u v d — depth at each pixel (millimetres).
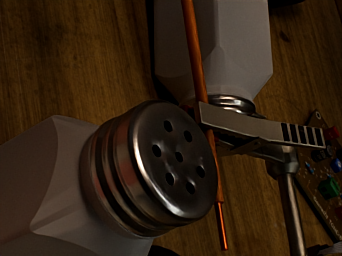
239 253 423
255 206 450
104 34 406
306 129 306
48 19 378
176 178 244
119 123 245
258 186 460
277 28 551
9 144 282
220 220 266
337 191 498
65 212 247
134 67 414
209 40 398
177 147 250
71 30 388
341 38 628
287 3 546
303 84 549
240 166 454
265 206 458
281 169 317
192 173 251
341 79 599
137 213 241
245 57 407
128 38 420
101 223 249
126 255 259
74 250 253
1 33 351
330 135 532
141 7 439
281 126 300
